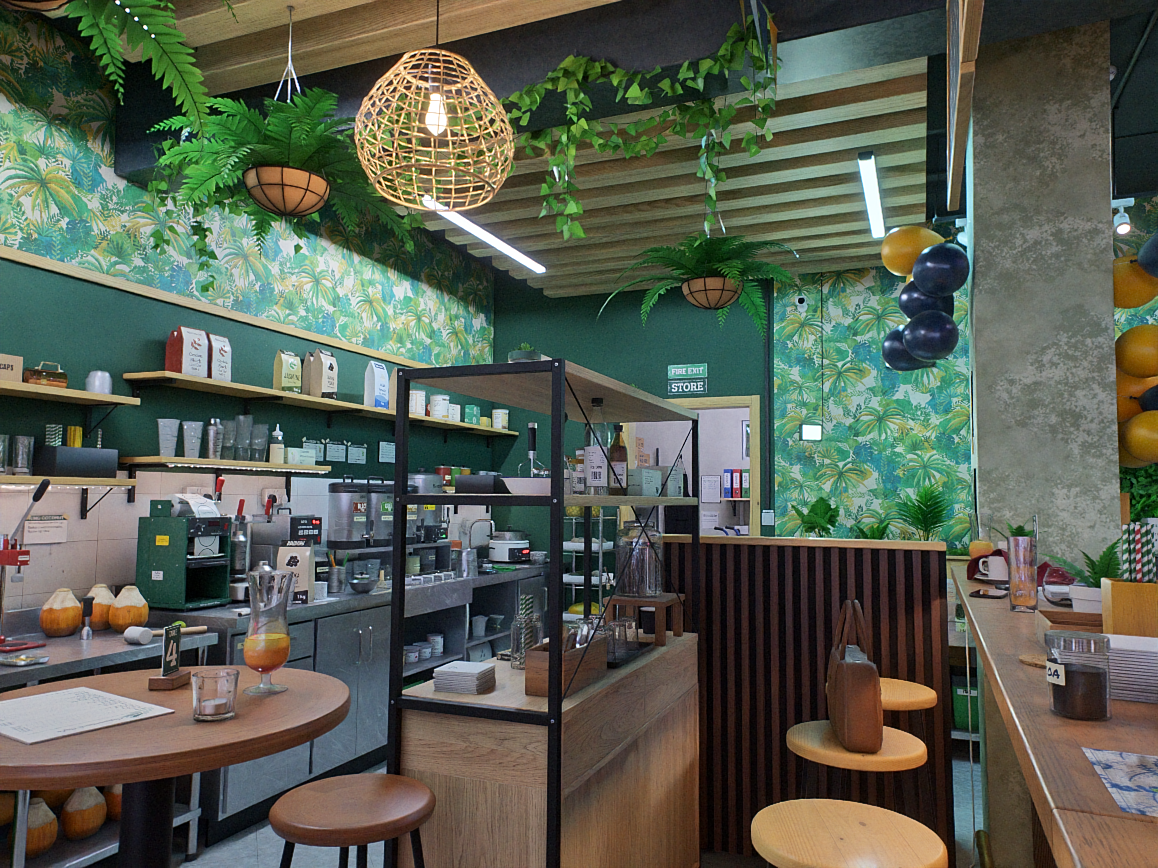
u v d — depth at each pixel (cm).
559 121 309.9
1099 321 306.6
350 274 515.9
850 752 196.2
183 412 398.6
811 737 208.0
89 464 334.3
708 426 945.6
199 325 408.3
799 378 587.8
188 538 379.3
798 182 423.2
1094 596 153.3
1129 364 309.4
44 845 281.5
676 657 279.0
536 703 198.3
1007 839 307.5
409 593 445.4
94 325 357.7
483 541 665.0
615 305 646.0
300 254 475.0
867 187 408.1
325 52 297.1
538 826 190.7
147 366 381.0
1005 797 308.5
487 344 676.8
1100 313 306.6
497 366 199.6
